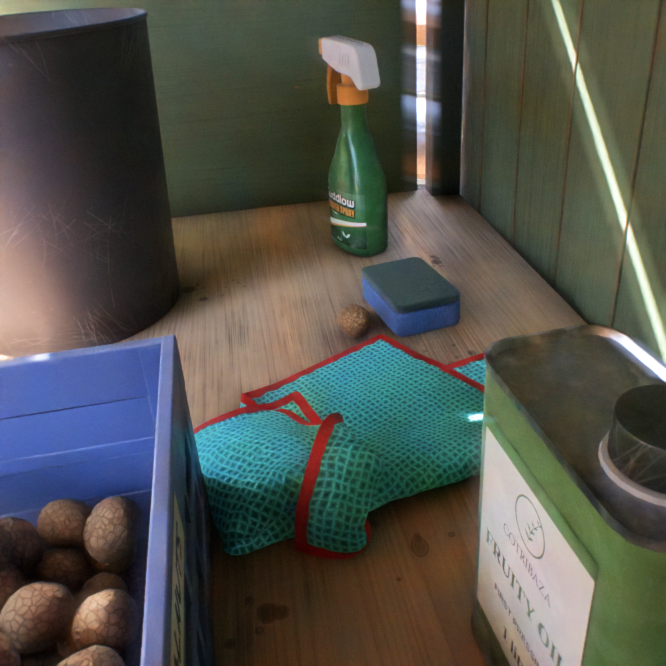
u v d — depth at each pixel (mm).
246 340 640
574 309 670
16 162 541
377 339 620
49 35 510
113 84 563
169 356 367
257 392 554
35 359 375
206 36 852
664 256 512
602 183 588
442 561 401
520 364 281
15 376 375
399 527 426
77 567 372
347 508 393
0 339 631
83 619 322
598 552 215
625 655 219
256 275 763
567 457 226
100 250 604
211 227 903
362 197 749
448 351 600
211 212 957
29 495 413
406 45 891
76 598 372
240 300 712
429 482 439
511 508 278
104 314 631
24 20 699
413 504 443
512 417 264
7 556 343
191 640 287
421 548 411
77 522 378
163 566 243
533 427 245
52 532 374
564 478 230
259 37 862
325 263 779
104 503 379
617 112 551
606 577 213
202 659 320
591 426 243
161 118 890
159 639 217
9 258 581
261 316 679
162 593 232
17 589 341
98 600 329
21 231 569
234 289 736
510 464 272
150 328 672
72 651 327
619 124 550
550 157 680
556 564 245
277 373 587
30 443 397
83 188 573
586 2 577
